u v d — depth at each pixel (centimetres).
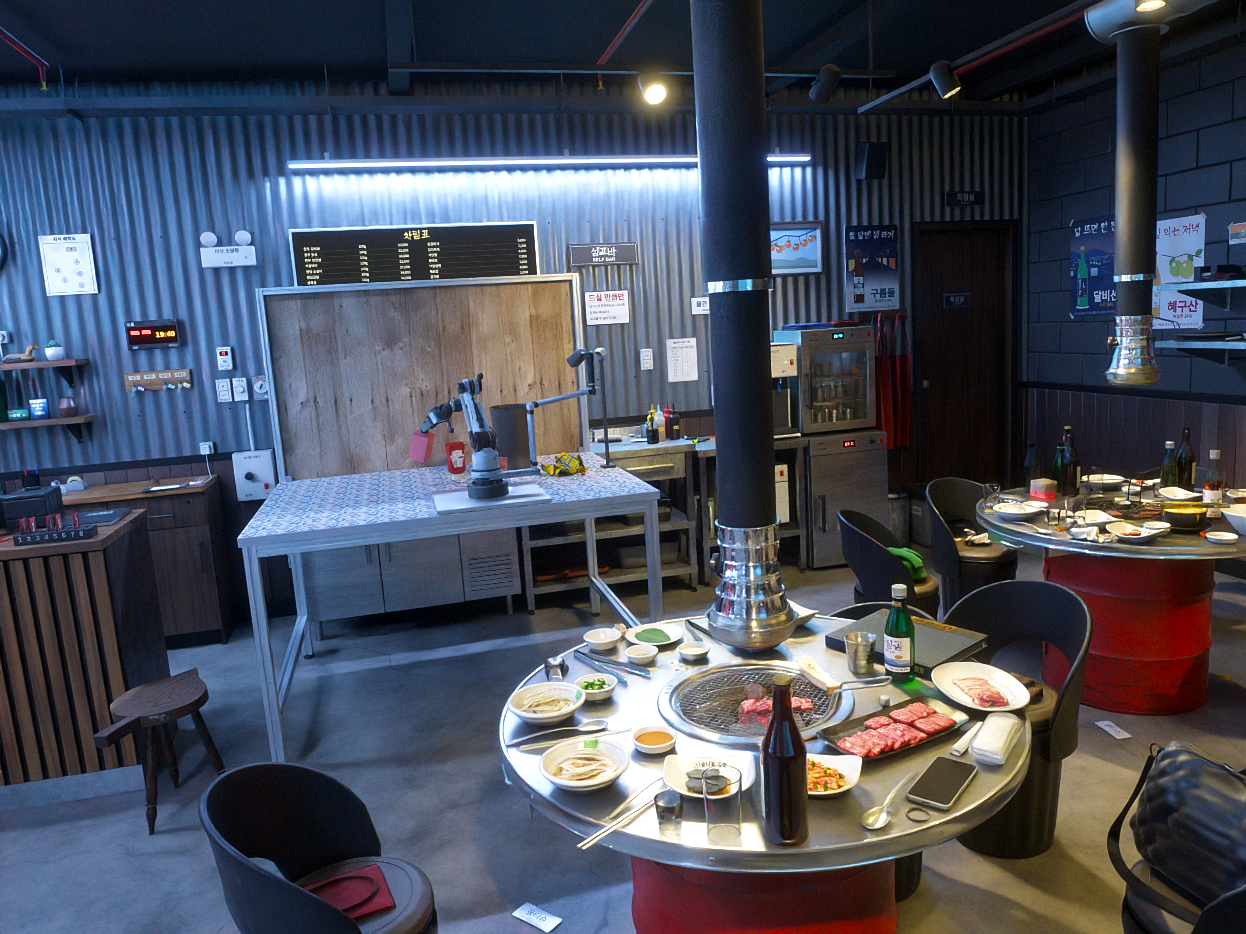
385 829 268.9
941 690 180.1
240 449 469.7
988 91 528.6
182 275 449.5
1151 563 301.6
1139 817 162.7
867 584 339.0
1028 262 581.0
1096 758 283.9
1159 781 160.3
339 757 317.5
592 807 148.3
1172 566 300.9
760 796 148.5
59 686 288.1
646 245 512.8
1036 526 313.7
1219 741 288.7
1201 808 152.4
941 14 408.2
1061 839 242.3
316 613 432.3
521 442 391.6
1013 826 232.7
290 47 399.3
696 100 165.7
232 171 449.1
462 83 473.8
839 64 483.7
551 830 263.4
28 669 286.5
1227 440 449.8
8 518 305.5
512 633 438.3
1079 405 549.5
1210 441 459.8
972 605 259.9
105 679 293.3
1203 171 447.1
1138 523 307.9
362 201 468.9
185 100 414.2
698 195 515.7
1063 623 245.0
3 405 431.7
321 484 394.3
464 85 474.3
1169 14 284.3
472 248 480.0
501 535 453.5
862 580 340.5
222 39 382.1
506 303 426.8
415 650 422.4
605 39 418.1
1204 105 442.3
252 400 468.2
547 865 246.1
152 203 442.1
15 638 282.6
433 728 337.0
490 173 483.1
